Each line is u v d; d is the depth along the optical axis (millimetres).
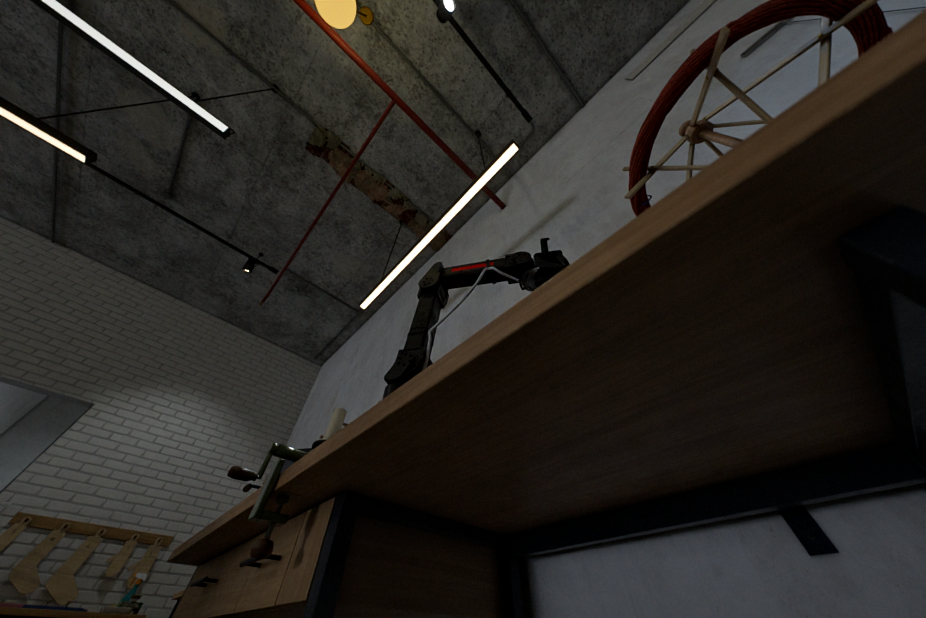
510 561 820
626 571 688
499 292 1779
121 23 2062
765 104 1089
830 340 325
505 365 358
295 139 2519
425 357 622
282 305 3729
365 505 648
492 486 617
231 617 787
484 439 482
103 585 2237
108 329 3075
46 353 2691
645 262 263
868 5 446
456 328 1940
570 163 1984
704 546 619
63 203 2900
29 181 2767
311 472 578
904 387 333
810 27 1123
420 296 784
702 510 596
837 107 193
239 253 3247
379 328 3270
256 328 4000
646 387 385
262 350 4036
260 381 3797
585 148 1939
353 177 2696
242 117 2418
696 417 432
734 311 299
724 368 358
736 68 1300
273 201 2868
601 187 1577
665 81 1663
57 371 2677
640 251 256
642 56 2042
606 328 316
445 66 2196
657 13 2005
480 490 632
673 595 614
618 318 306
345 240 3132
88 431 2603
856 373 362
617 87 2073
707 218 236
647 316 304
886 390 378
